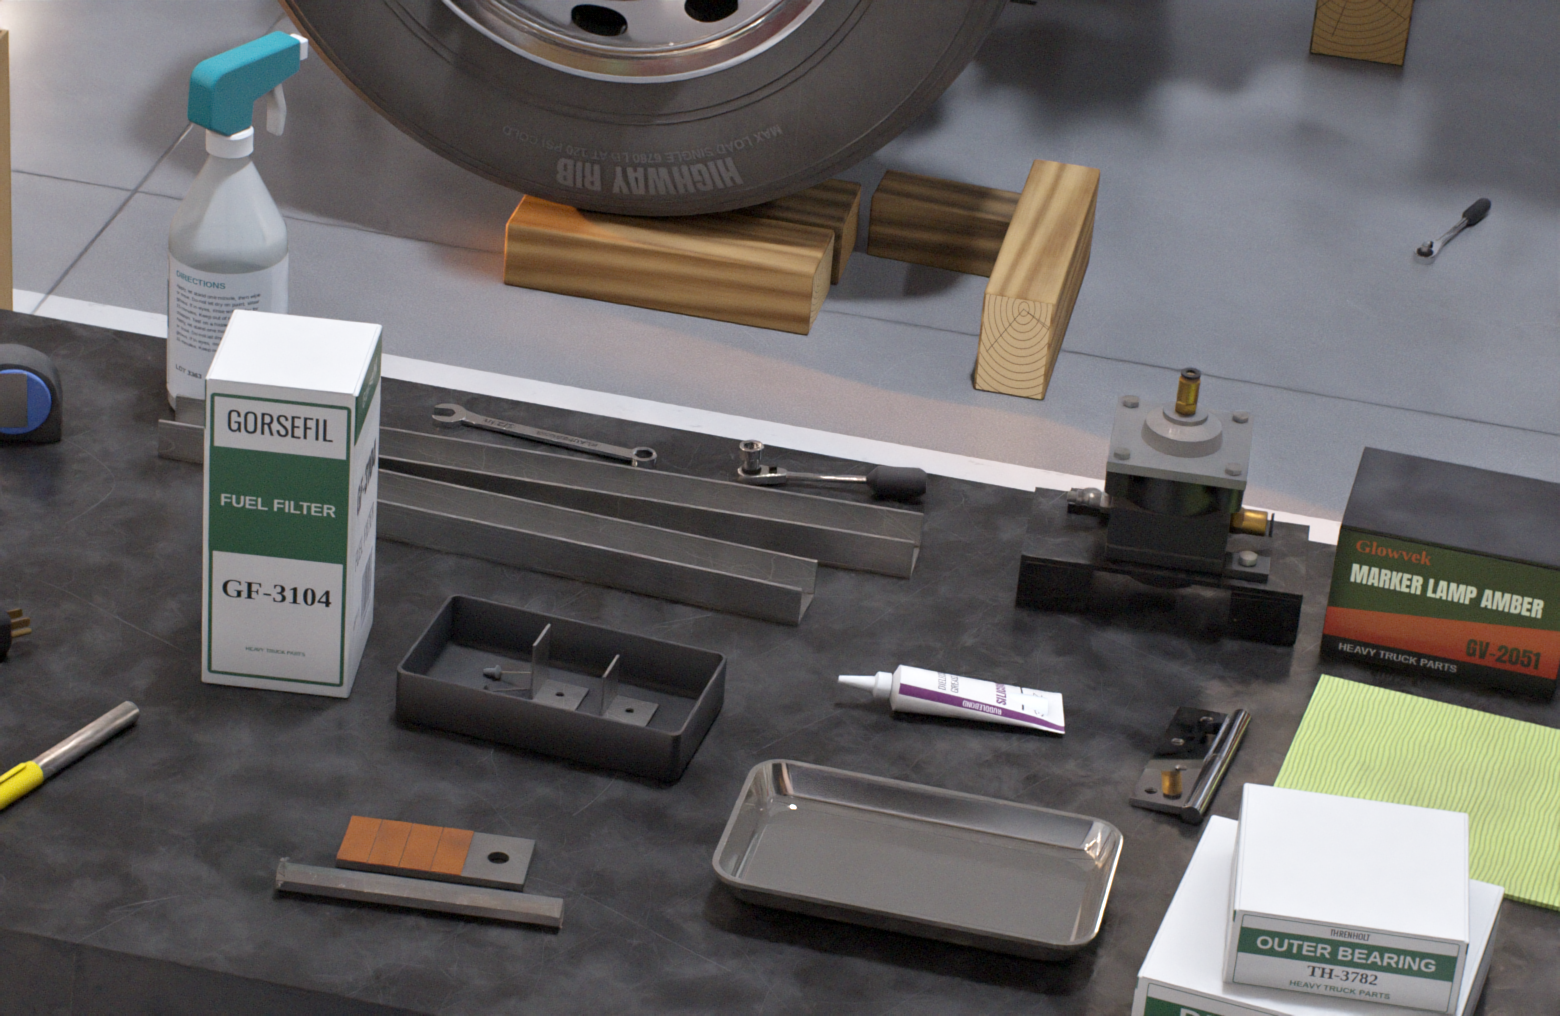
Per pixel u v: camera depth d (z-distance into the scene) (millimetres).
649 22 5372
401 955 2670
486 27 5434
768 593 3030
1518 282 5768
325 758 2851
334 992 2632
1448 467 3088
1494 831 2871
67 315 5390
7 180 3647
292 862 2746
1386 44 6339
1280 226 5862
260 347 2840
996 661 3016
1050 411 5362
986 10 5268
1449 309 5684
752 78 5373
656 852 2785
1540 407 5466
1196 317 5611
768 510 3147
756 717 2932
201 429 3158
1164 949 2631
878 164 5937
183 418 3205
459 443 3170
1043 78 6224
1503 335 5631
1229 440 3055
